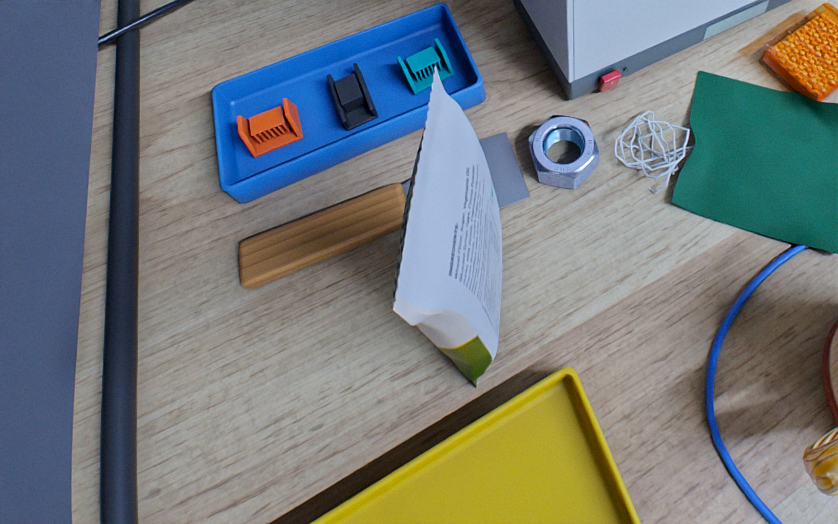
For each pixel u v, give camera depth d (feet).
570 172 1.129
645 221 1.133
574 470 0.870
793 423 0.917
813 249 1.097
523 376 0.959
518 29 1.455
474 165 0.677
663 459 0.887
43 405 0.760
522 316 1.019
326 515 0.796
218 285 1.052
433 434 0.907
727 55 1.402
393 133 1.220
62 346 0.831
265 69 1.277
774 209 1.147
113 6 1.503
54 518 0.700
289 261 1.040
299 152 1.218
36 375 0.768
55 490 0.722
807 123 1.276
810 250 1.095
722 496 0.858
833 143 1.243
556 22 1.142
